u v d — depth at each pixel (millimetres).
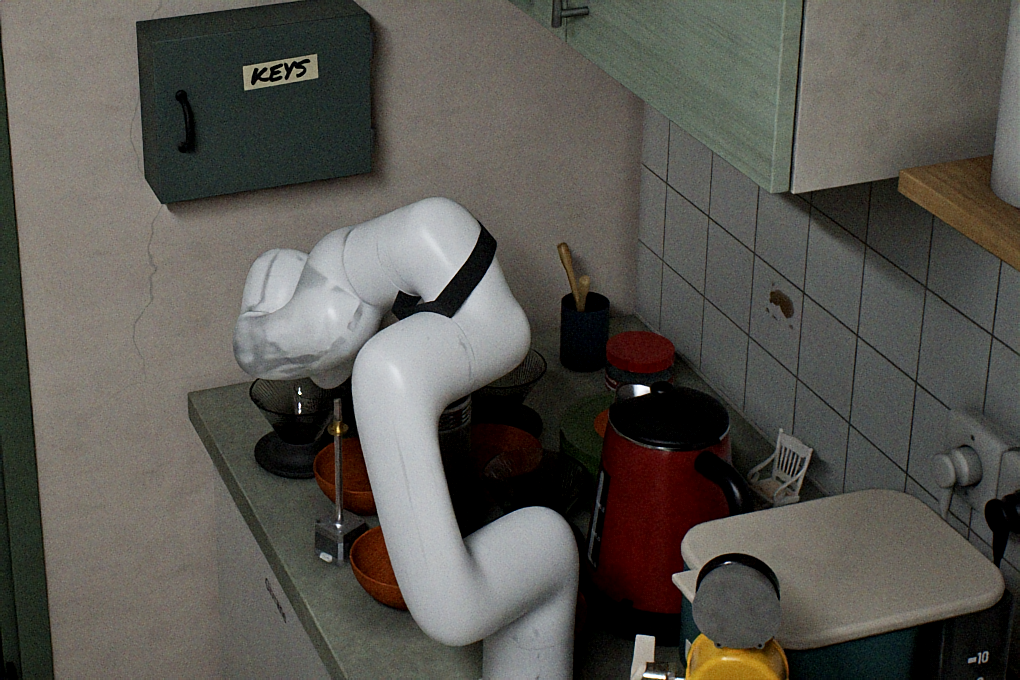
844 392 2216
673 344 2605
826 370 2247
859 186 2130
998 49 1696
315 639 2107
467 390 1698
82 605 2640
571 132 2594
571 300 2581
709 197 2455
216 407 2510
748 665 1423
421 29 2481
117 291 2491
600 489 2058
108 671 2689
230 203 2491
